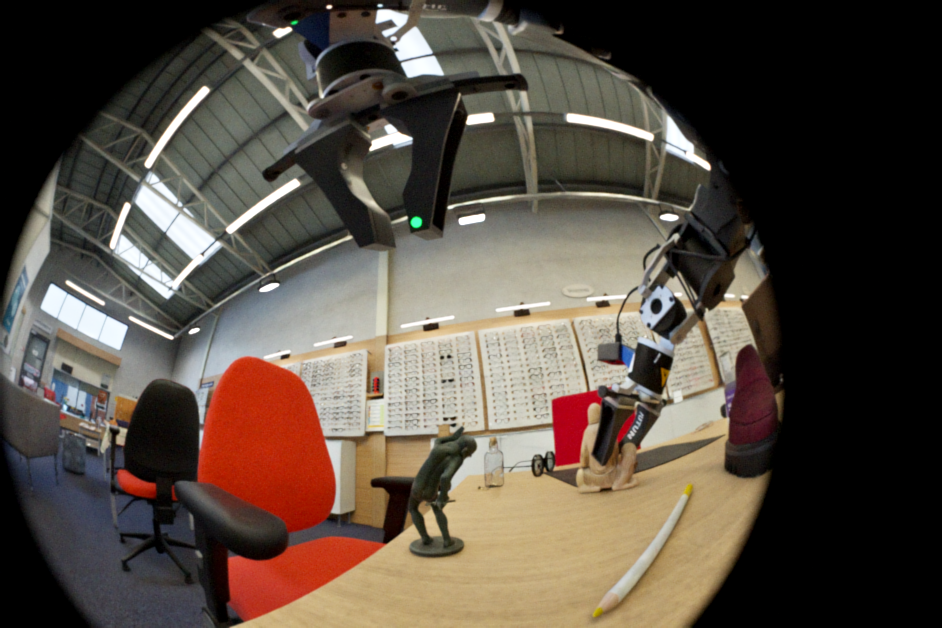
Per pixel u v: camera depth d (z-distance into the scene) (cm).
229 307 518.1
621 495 16.4
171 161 173.0
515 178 252.2
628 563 5.3
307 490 61.9
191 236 342.2
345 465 243.1
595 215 224.6
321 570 39.4
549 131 164.4
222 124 161.6
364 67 5.3
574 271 223.8
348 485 241.7
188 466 88.8
